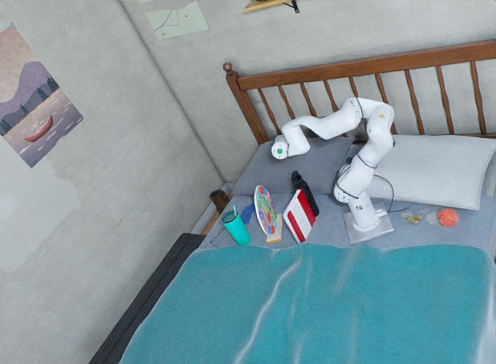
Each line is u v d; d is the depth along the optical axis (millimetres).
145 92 3024
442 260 1776
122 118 2881
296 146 1900
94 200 2727
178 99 3236
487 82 2129
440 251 1789
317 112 2727
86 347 2691
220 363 1852
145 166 3029
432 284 1730
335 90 2558
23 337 2397
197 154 3417
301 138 1898
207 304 2123
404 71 2285
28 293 2416
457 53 2031
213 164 3558
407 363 1548
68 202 2593
